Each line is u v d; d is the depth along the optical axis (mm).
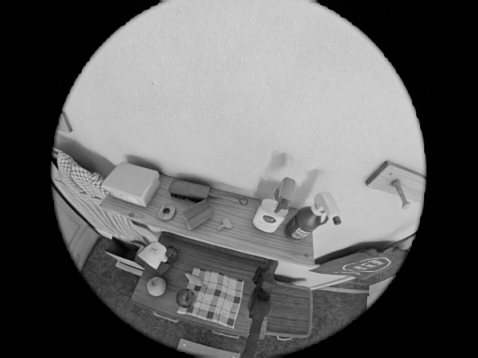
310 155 368
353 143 322
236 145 390
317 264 884
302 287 1102
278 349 1172
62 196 1095
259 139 365
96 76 318
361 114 277
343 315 1397
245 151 398
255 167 430
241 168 444
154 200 472
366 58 212
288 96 286
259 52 245
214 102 323
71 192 615
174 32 241
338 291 1572
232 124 351
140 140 444
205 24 227
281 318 961
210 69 278
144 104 356
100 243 1545
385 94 240
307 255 428
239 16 212
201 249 970
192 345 1118
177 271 868
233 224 460
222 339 1201
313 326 1328
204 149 421
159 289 726
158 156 478
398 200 407
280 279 1312
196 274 873
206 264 918
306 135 334
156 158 486
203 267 905
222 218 467
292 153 374
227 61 264
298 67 249
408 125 262
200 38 244
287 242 446
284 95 286
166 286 808
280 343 1213
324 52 224
